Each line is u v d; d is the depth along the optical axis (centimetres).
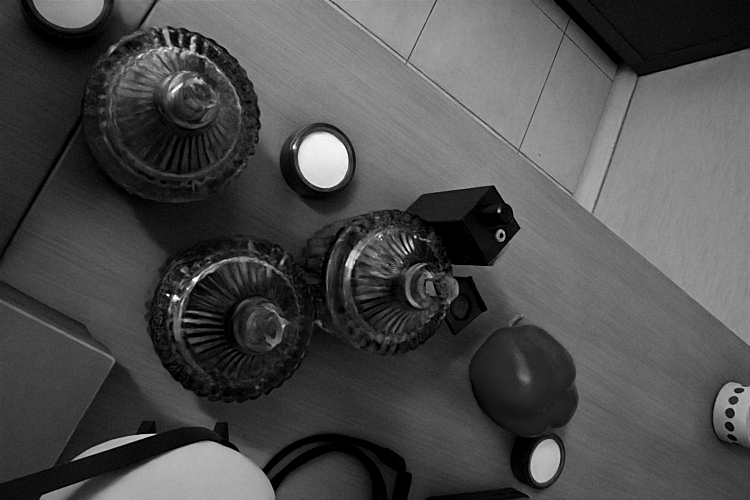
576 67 185.9
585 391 55.3
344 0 143.9
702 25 156.3
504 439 50.1
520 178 51.2
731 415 64.6
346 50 42.6
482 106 165.8
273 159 39.8
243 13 38.7
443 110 47.0
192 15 37.0
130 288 35.1
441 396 46.7
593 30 185.7
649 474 60.4
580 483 55.0
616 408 57.6
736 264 130.6
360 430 43.0
